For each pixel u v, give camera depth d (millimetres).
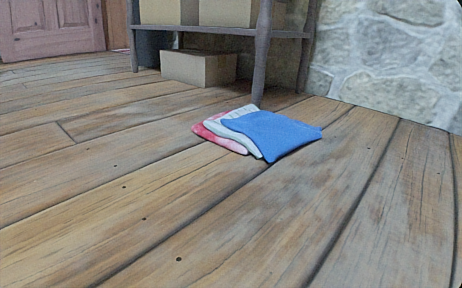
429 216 319
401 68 687
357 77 785
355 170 429
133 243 267
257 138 441
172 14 867
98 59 1549
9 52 1468
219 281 232
